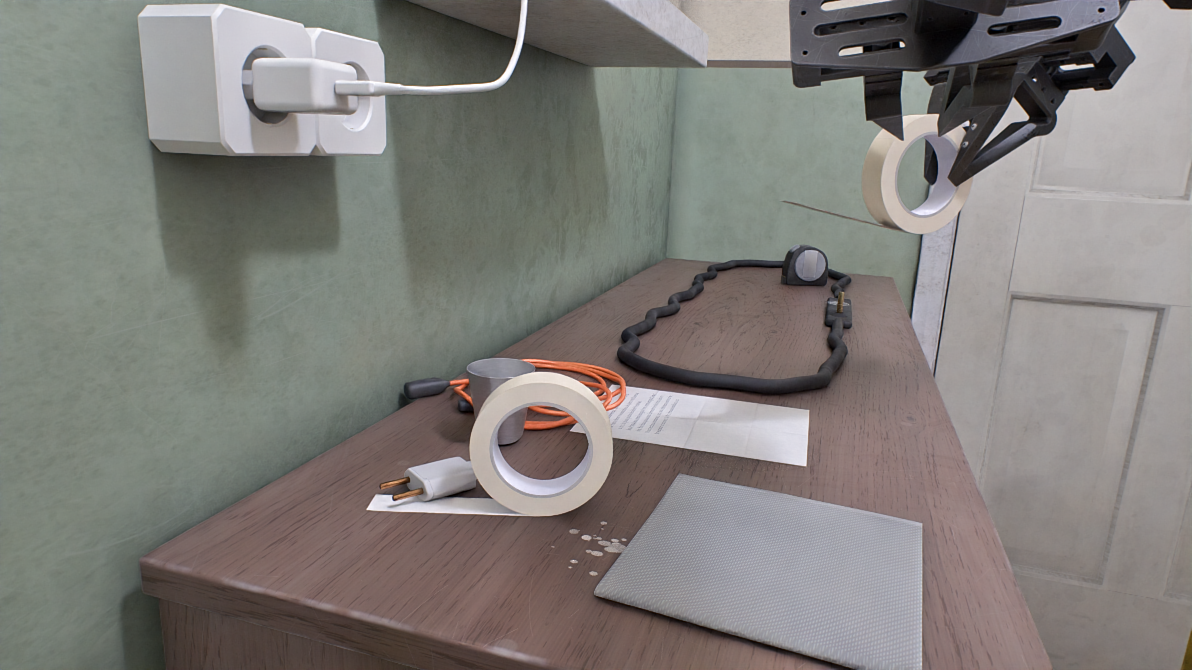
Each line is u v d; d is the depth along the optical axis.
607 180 1.151
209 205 0.427
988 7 0.321
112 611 0.396
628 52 0.839
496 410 0.431
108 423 0.382
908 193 1.445
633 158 1.279
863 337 0.926
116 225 0.374
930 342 1.478
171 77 0.373
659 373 0.718
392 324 0.622
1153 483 1.423
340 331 0.556
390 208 0.601
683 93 1.534
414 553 0.401
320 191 0.517
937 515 0.470
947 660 0.334
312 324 0.525
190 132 0.377
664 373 0.715
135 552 0.406
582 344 0.838
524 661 0.325
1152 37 1.280
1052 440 1.464
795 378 0.698
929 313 1.465
